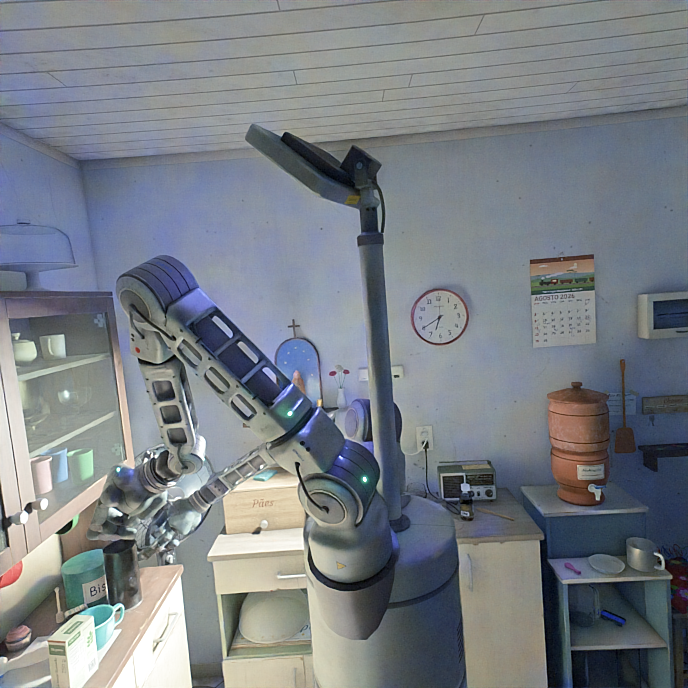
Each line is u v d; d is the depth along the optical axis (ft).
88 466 5.383
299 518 6.748
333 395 7.507
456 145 7.072
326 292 7.332
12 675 4.520
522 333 7.360
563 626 6.421
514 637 6.330
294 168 3.063
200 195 7.201
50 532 4.299
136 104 5.356
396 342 7.402
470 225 7.194
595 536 6.703
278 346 7.434
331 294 7.334
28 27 3.854
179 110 5.590
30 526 4.058
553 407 6.852
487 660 6.370
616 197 7.123
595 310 7.307
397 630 3.166
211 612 7.929
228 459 7.644
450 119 6.595
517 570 6.230
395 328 7.378
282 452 2.824
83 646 4.323
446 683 3.345
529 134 7.043
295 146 3.227
